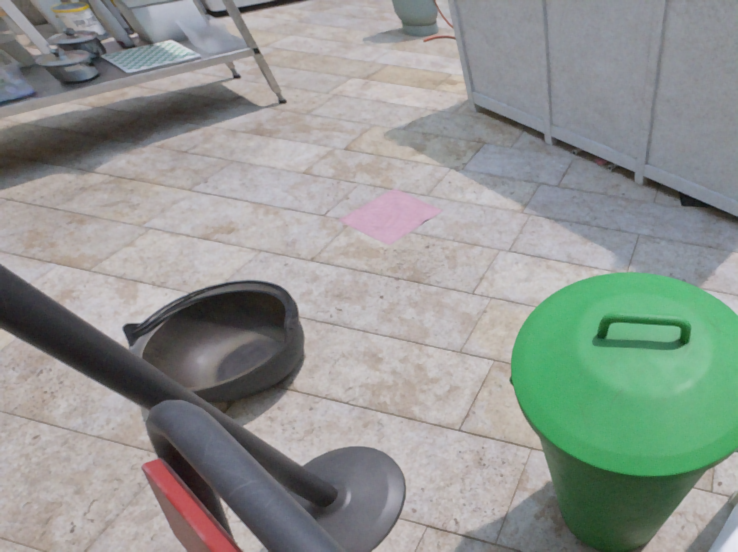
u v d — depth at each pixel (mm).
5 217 1537
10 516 933
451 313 1346
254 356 1209
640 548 947
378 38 2779
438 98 2276
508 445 1082
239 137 1944
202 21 1991
